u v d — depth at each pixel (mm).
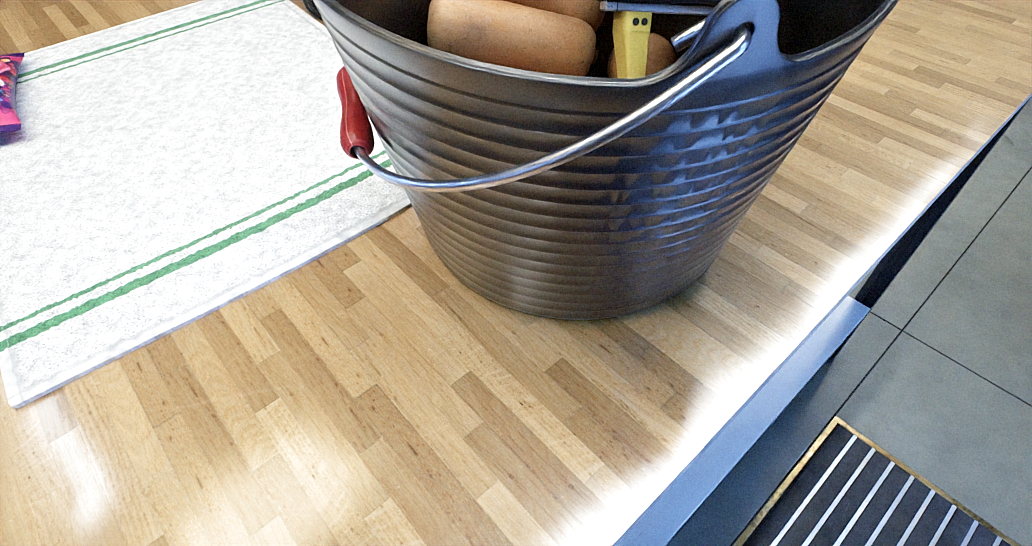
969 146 537
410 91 255
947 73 625
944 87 606
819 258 447
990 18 708
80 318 421
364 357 397
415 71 239
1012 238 1594
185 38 720
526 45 419
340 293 436
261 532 320
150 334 410
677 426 356
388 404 372
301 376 388
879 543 1075
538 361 391
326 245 466
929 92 601
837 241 459
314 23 739
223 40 714
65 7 803
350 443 354
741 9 193
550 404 369
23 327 417
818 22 355
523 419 362
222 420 367
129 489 338
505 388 377
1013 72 623
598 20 454
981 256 1552
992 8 726
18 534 323
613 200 277
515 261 344
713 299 423
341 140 340
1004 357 1338
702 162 262
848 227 469
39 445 359
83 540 320
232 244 469
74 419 370
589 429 356
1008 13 716
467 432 357
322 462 346
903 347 1364
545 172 263
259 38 715
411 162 317
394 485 336
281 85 637
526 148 251
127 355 403
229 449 354
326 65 665
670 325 408
